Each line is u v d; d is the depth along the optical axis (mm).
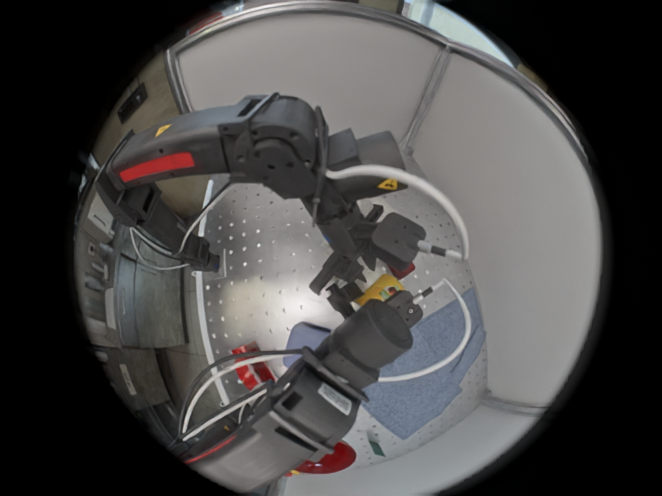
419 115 503
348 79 365
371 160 122
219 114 74
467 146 383
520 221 267
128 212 78
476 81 184
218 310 385
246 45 141
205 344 340
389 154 116
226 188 175
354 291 267
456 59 174
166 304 754
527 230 246
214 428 99
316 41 201
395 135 653
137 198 92
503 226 337
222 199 518
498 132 236
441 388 327
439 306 451
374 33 173
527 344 202
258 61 220
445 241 540
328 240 204
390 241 149
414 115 525
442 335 412
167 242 196
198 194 1065
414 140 643
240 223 490
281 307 415
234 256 450
